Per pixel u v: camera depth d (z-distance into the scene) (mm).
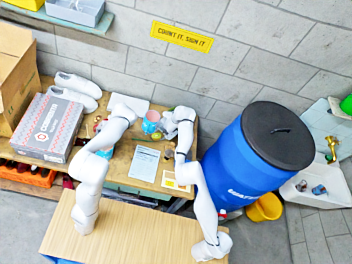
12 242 1758
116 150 1406
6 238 1763
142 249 1318
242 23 1136
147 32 1242
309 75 1319
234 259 2077
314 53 1208
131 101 1603
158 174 1388
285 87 1411
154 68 1427
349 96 1332
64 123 1270
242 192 1484
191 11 1123
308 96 1441
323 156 1851
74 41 1345
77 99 1427
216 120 1738
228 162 1416
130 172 1346
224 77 1413
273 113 1405
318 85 1365
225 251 1102
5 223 1811
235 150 1345
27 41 1207
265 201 2349
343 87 1353
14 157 1243
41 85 1526
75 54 1420
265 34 1164
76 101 1425
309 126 1645
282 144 1287
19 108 1245
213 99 1570
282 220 2393
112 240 1306
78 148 1356
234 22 1138
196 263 1344
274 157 1222
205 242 1222
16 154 1254
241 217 2306
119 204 1418
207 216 1026
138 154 1419
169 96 1601
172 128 1273
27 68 1194
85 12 1122
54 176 1867
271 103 1445
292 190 1626
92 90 1511
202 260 1321
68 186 1832
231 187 1499
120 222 1366
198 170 959
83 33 1296
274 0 1032
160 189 1342
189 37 1230
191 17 1147
